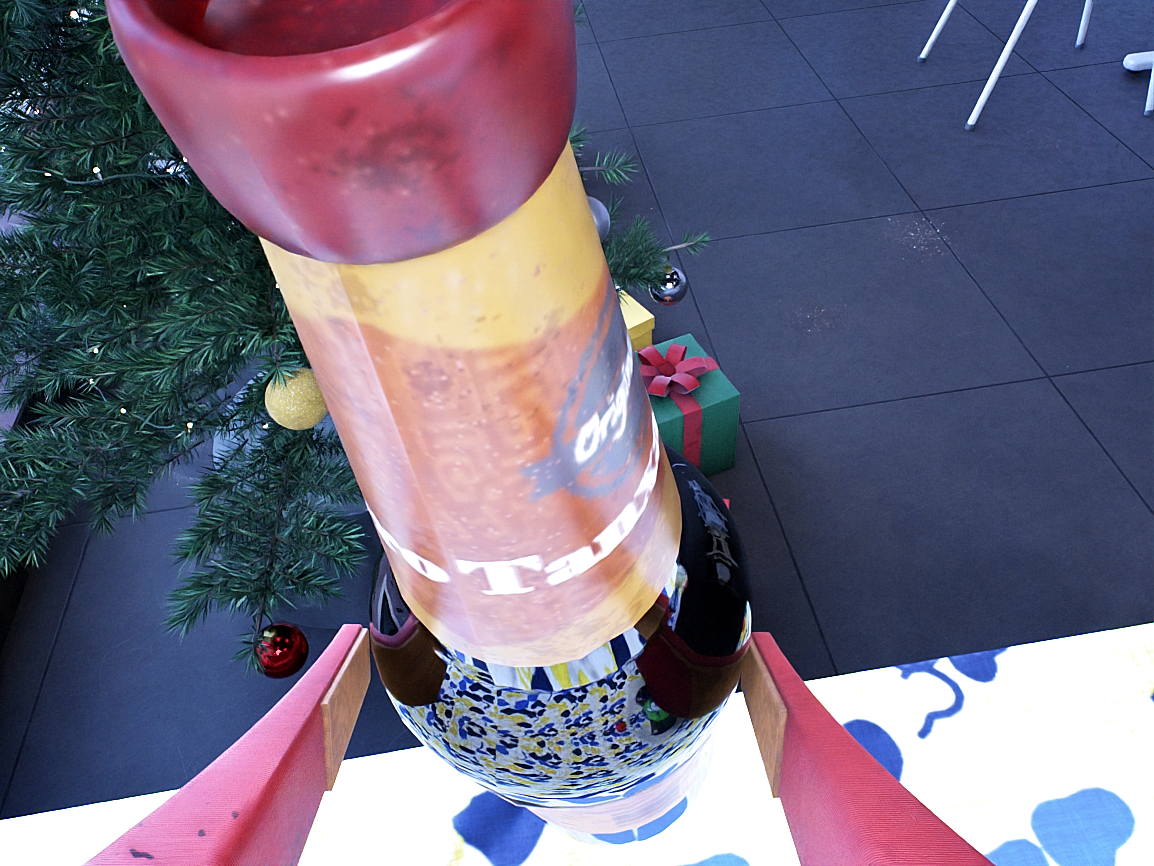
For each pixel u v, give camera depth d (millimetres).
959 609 1369
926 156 2299
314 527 975
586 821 202
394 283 60
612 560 103
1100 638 513
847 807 110
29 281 901
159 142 909
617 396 86
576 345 74
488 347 67
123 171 949
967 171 2236
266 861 109
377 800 476
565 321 71
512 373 71
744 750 481
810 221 2129
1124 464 1546
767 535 1491
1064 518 1475
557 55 53
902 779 465
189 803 107
